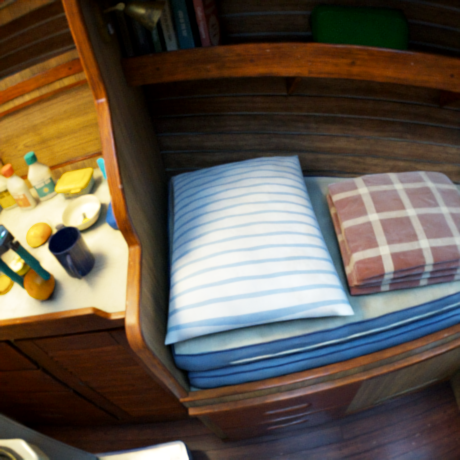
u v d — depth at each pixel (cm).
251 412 86.1
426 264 64.5
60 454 80.7
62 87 78.8
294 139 101.2
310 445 115.4
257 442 119.2
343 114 92.7
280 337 69.1
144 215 76.5
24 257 60.4
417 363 81.0
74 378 86.1
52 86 77.7
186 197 85.8
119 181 61.2
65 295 69.1
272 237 71.1
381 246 68.4
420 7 64.5
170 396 102.2
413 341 77.5
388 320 69.1
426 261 64.4
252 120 100.5
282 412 91.6
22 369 82.0
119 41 74.0
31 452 41.4
